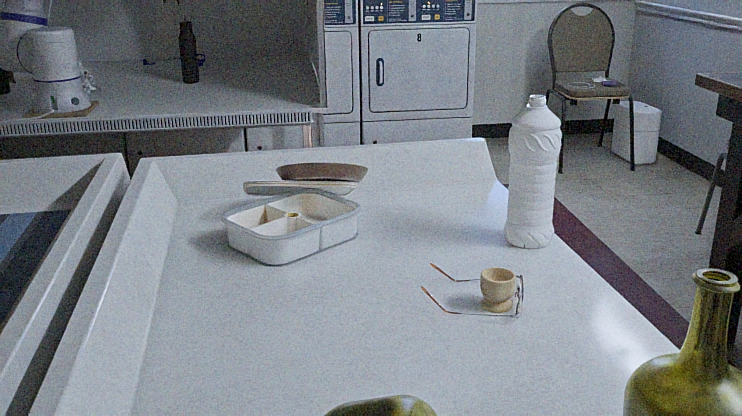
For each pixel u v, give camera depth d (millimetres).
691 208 3739
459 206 1435
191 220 1383
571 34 4482
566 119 5107
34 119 2546
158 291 1106
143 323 997
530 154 1175
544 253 1219
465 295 1081
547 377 879
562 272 1150
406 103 4320
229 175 1499
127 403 833
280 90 2976
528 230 1225
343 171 1310
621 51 4982
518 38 4862
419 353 933
